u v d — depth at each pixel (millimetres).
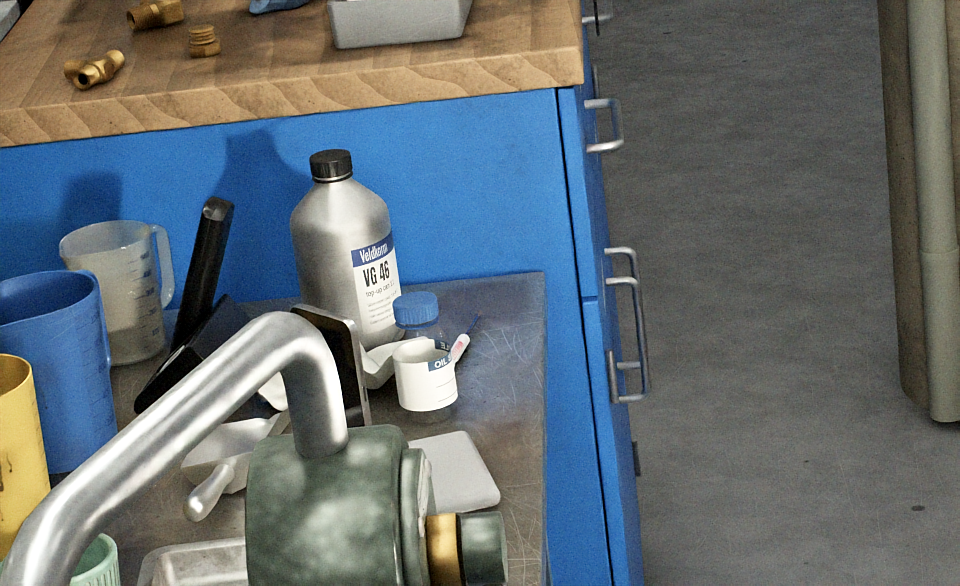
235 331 2216
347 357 1898
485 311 2308
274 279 2433
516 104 2357
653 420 4149
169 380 2155
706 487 3888
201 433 955
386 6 2395
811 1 6507
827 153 5335
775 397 4177
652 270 4805
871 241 4809
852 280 4631
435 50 2376
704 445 4034
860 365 4259
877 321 4432
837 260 4736
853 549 3638
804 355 4329
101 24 2634
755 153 5394
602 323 2495
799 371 4267
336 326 1895
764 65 6010
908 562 3581
